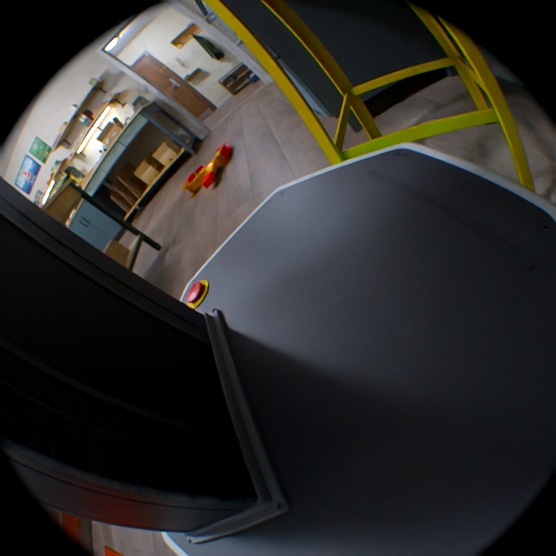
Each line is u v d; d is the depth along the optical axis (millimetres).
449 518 109
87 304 189
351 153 442
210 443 192
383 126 803
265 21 549
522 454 101
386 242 244
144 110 2293
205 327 325
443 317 180
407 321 198
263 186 1113
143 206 3402
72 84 2015
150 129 2893
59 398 116
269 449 218
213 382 257
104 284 223
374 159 312
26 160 2474
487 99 546
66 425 109
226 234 1103
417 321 193
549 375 110
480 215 190
